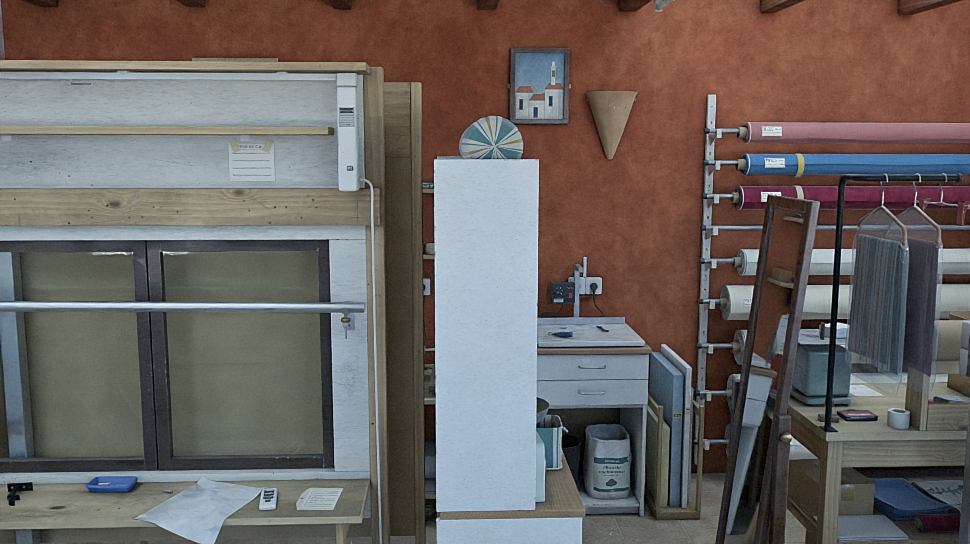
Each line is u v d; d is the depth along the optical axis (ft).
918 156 14.565
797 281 8.491
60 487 7.910
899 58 14.896
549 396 13.504
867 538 9.539
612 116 14.509
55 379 8.347
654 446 14.241
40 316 8.257
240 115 7.625
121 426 8.441
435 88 14.617
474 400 7.110
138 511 7.391
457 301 6.989
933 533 9.720
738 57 14.771
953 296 14.782
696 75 14.782
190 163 7.664
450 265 6.945
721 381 15.562
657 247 15.168
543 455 7.417
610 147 14.754
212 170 7.681
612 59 14.681
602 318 14.797
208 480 8.059
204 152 7.656
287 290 8.328
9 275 7.982
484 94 14.667
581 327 14.516
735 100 14.871
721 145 14.968
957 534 9.696
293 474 8.104
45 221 7.607
